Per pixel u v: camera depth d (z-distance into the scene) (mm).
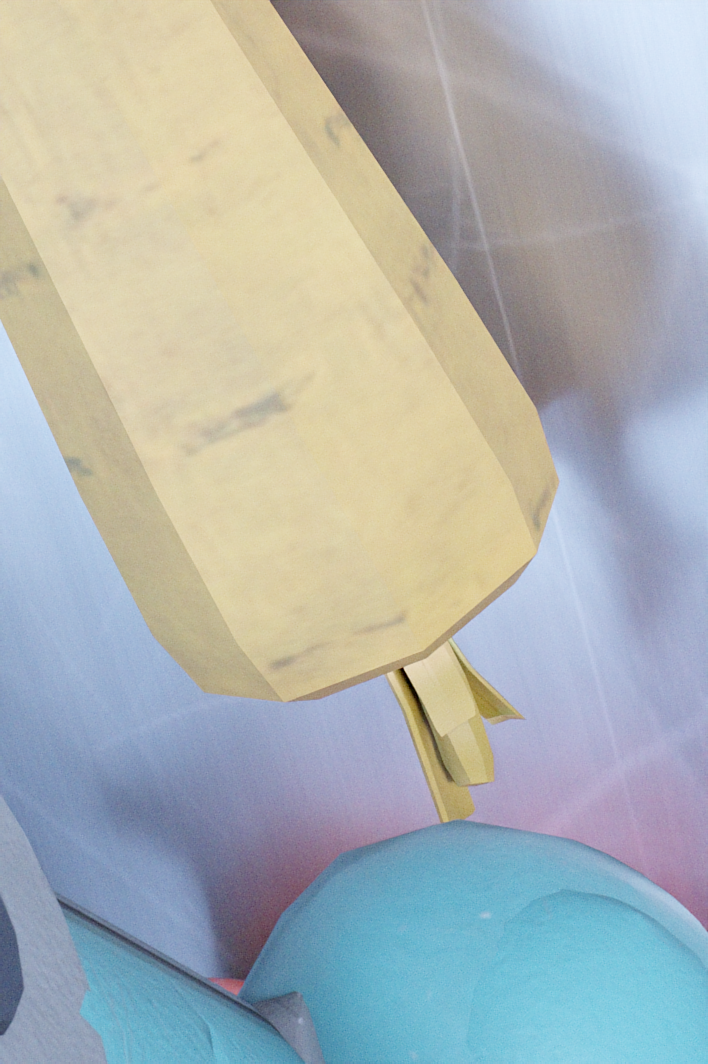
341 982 126
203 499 214
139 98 210
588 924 126
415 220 226
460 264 232
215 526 215
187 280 210
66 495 269
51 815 294
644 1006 124
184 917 291
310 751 270
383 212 222
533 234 227
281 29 223
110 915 297
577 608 244
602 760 252
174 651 227
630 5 212
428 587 214
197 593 218
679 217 220
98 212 211
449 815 236
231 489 214
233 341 210
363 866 132
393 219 223
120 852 291
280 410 211
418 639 214
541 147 223
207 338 211
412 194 231
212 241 210
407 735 262
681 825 251
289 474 212
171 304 211
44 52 209
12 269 218
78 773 288
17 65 210
